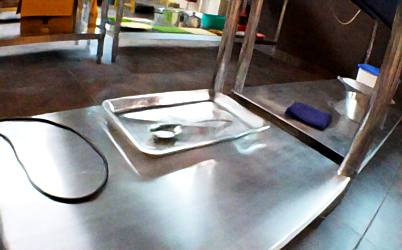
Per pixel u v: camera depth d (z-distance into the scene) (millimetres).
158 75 1625
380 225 747
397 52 469
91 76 1424
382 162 1179
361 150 580
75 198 396
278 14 2833
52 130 556
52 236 326
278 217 458
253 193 509
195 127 698
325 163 660
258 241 401
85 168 475
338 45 2384
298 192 533
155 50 2167
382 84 510
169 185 486
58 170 451
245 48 930
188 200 461
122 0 1514
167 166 535
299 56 2748
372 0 1157
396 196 918
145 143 589
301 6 2596
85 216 377
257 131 723
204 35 2062
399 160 1243
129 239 361
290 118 884
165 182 491
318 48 2560
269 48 3011
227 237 400
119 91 1312
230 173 554
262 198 499
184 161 561
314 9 2491
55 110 1028
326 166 647
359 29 2175
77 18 1853
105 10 1478
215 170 554
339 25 2326
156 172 512
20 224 323
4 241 286
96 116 651
